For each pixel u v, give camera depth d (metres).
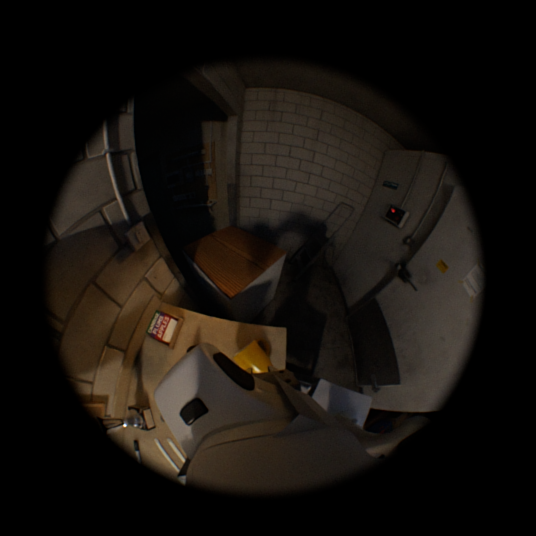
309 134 0.592
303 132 0.587
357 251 1.328
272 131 0.627
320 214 1.362
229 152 0.738
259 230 1.697
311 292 1.627
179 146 0.650
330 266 2.072
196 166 0.923
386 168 0.493
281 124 0.545
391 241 0.726
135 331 0.230
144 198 0.213
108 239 0.128
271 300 1.484
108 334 0.122
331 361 0.957
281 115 0.451
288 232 1.667
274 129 0.605
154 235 0.316
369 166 0.644
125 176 0.102
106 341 0.107
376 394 0.423
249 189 1.225
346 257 1.599
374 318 0.832
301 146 0.730
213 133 0.613
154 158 0.700
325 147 0.671
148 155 0.577
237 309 0.742
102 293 0.123
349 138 0.477
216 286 0.650
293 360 0.987
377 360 0.605
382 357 0.564
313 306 1.464
